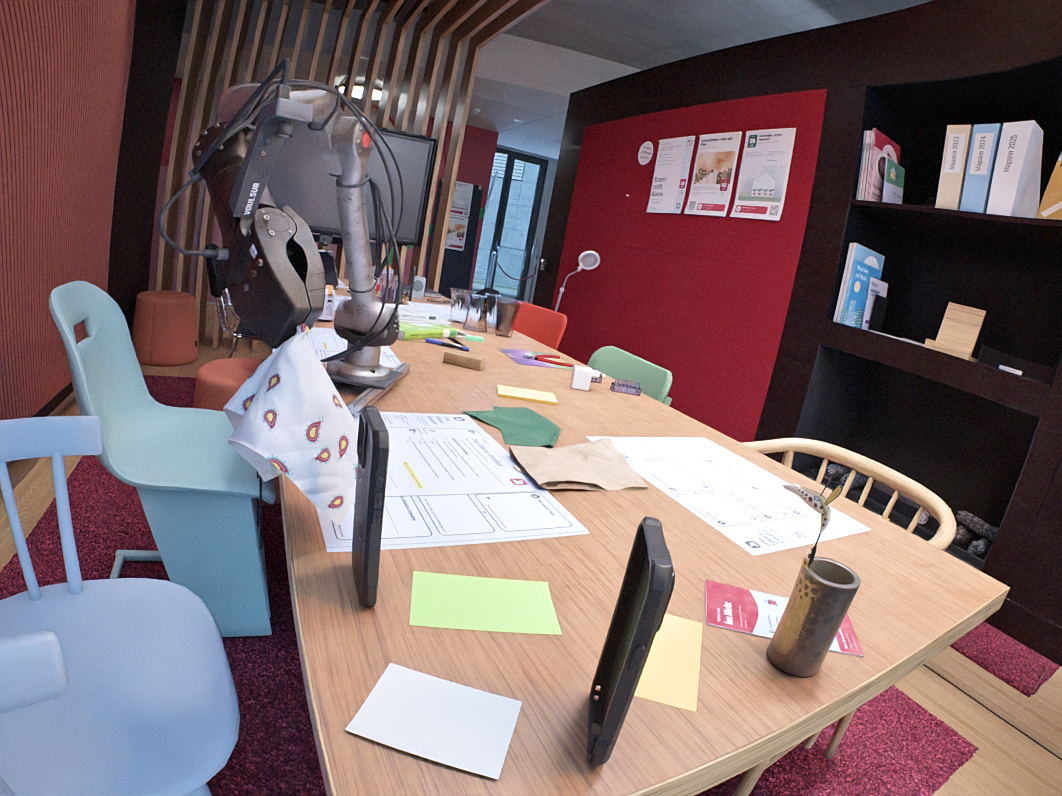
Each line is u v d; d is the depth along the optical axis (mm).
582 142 3635
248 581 1239
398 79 4744
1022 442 1629
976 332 1572
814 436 2181
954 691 1448
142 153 2935
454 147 4349
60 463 666
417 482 691
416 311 1829
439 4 3446
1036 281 1551
